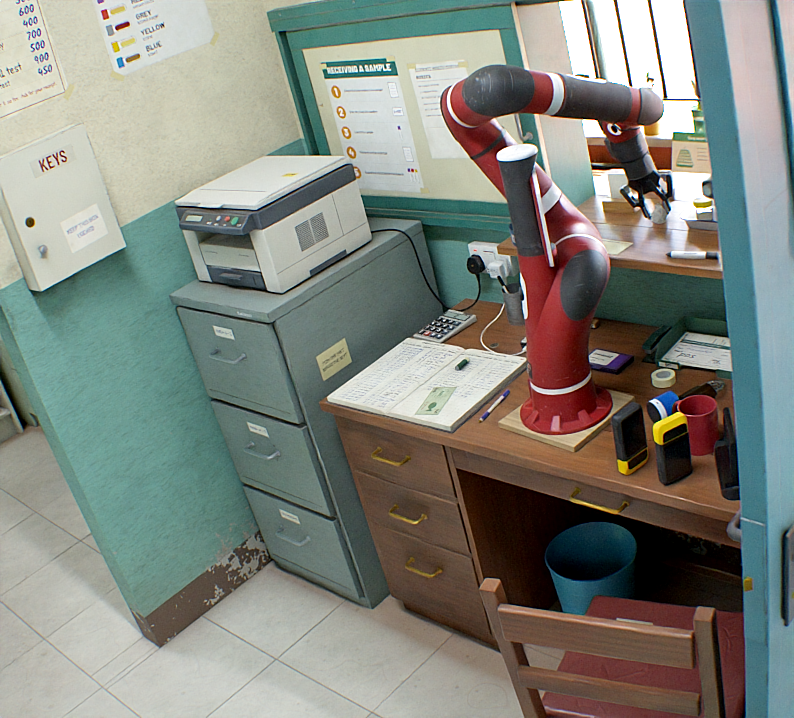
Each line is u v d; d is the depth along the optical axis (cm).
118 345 269.9
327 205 258.0
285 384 254.3
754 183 98.2
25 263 240.5
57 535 369.3
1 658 305.4
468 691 249.6
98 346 265.3
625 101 200.4
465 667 258.0
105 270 263.4
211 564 305.2
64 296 255.4
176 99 270.8
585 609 245.8
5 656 306.0
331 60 274.4
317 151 301.2
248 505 312.9
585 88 195.1
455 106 197.8
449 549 247.9
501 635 161.3
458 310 279.4
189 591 300.2
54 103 243.8
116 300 267.3
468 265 274.6
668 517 187.4
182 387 287.9
